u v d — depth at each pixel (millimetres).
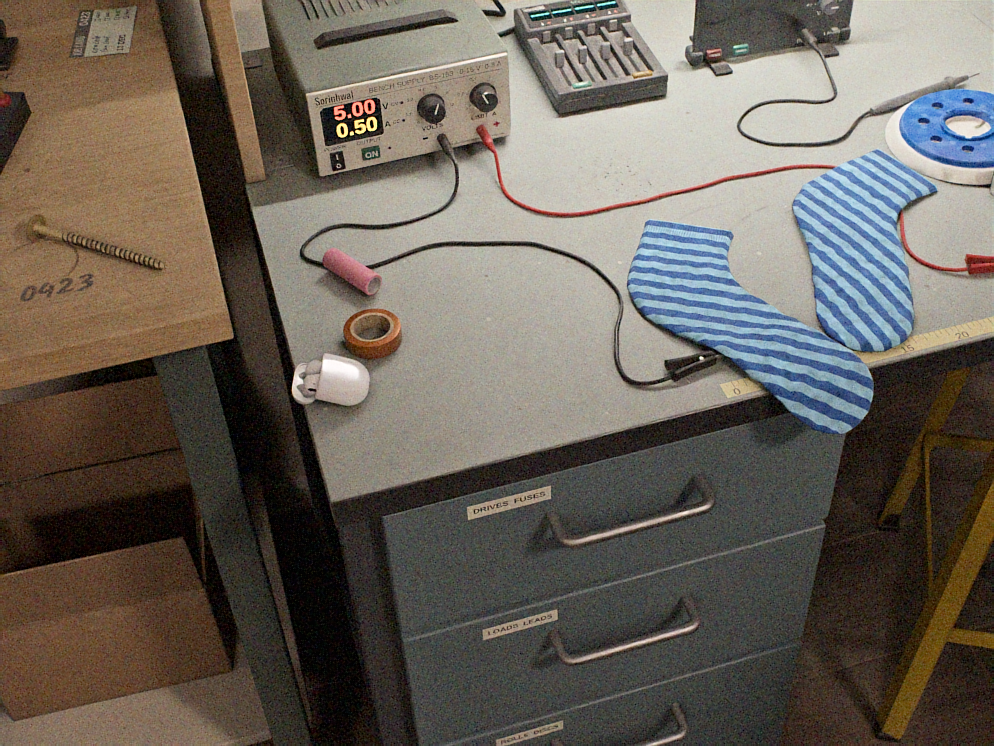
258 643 1262
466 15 1257
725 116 1294
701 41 1338
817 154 1240
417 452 981
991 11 1422
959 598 1460
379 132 1219
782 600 1252
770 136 1265
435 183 1232
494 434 991
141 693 1537
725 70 1347
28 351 903
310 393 1026
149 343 926
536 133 1286
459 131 1247
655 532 1115
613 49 1348
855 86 1324
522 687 1220
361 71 1190
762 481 1111
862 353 1039
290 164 1261
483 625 1133
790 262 1125
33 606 1375
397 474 966
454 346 1065
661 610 1201
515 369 1042
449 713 1213
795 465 1109
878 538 1881
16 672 1455
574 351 1055
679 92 1329
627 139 1272
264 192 1233
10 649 1426
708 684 1320
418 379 1039
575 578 1126
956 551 1434
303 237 1180
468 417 1006
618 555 1122
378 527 1028
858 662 1732
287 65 1233
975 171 1190
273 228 1191
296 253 1163
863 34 1398
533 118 1306
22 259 979
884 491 1944
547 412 1006
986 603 1791
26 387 1675
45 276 963
